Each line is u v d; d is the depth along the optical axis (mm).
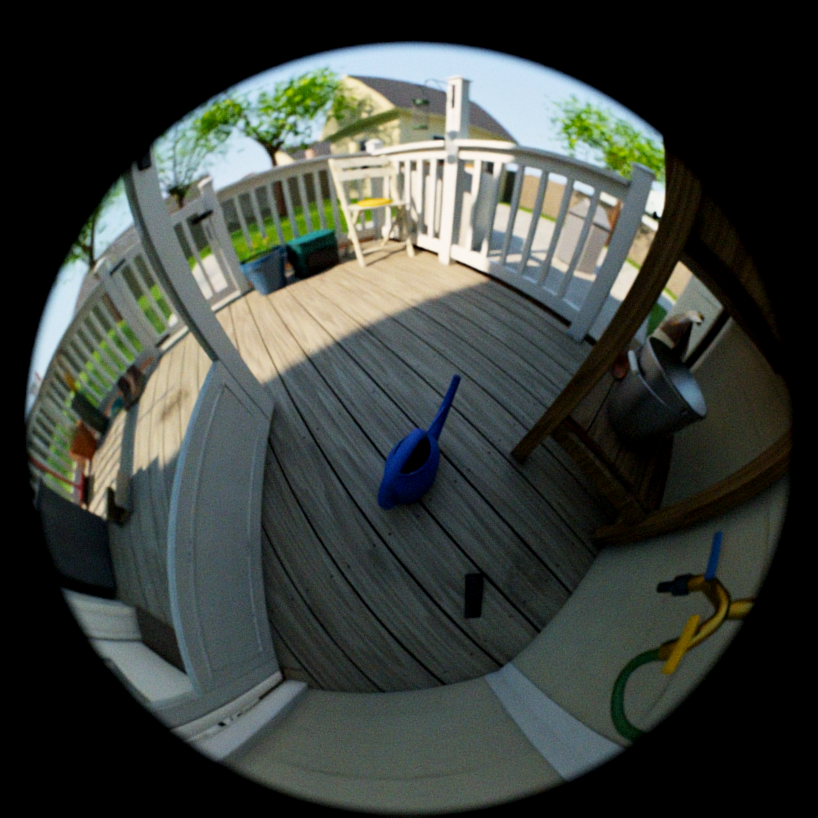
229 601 306
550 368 867
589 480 623
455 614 457
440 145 622
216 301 1162
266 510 580
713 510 143
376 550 543
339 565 519
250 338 988
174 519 248
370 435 707
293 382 818
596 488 608
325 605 462
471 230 1044
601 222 1099
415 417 739
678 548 215
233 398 500
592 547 514
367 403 766
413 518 586
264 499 596
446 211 1028
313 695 288
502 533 561
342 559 528
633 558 343
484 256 1120
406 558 534
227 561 356
